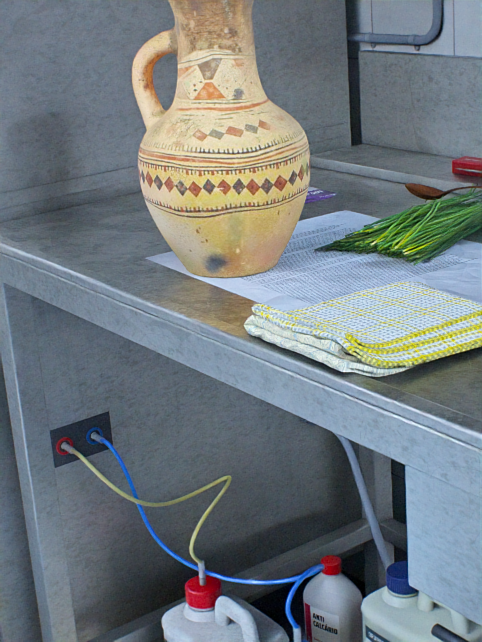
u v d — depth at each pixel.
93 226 1.532
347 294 1.181
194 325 1.103
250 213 1.205
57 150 1.630
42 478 1.639
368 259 1.294
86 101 1.640
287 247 1.365
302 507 2.053
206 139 1.187
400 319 1.024
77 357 1.716
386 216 1.470
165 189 1.212
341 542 2.030
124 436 1.796
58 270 1.316
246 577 1.928
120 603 1.862
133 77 1.250
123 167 1.698
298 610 2.211
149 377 1.799
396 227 1.334
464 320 1.019
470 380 0.946
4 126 1.576
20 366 1.579
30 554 1.698
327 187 1.650
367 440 0.929
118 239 1.458
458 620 1.669
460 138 1.758
